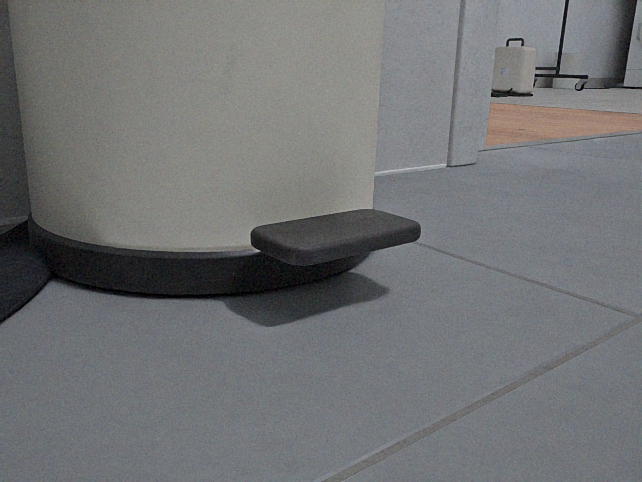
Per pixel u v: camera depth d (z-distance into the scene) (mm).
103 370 255
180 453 202
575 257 425
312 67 322
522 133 1241
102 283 336
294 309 323
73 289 343
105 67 301
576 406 236
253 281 337
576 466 200
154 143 308
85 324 299
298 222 328
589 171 791
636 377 260
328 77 331
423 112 748
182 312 316
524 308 332
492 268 400
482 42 774
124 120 307
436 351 279
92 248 332
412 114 737
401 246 441
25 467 193
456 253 427
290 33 309
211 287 331
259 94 310
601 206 588
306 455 203
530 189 663
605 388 250
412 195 617
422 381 252
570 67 4315
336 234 308
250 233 314
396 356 273
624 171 798
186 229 322
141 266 326
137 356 268
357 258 390
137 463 196
